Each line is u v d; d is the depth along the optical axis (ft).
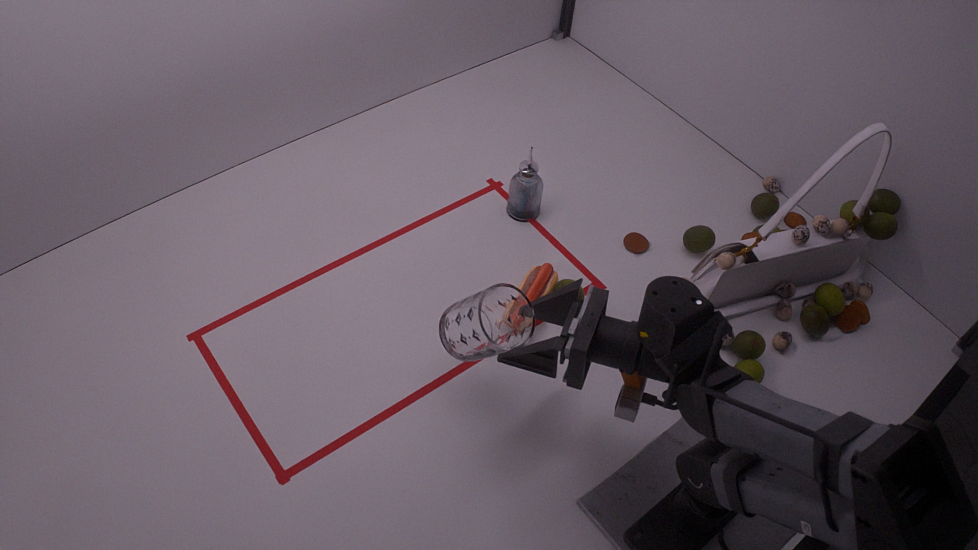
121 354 3.108
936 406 3.181
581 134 4.256
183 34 3.175
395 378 3.125
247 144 3.876
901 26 2.969
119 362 3.081
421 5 3.990
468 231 3.701
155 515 2.657
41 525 2.582
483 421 3.017
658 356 2.380
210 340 3.188
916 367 3.310
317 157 3.998
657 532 2.675
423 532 2.698
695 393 2.273
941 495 1.690
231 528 2.652
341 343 3.223
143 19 2.992
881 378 3.259
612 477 2.848
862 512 1.675
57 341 3.125
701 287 3.467
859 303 3.388
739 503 2.247
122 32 2.967
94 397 2.960
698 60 4.095
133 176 3.519
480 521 2.739
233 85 3.554
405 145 4.101
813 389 3.202
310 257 3.532
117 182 3.477
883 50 3.103
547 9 4.694
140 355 3.112
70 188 3.313
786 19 3.467
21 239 3.303
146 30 3.038
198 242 3.553
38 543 2.535
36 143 3.035
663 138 4.284
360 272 3.489
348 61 3.938
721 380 2.256
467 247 3.631
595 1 4.561
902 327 3.465
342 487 2.793
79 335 3.155
